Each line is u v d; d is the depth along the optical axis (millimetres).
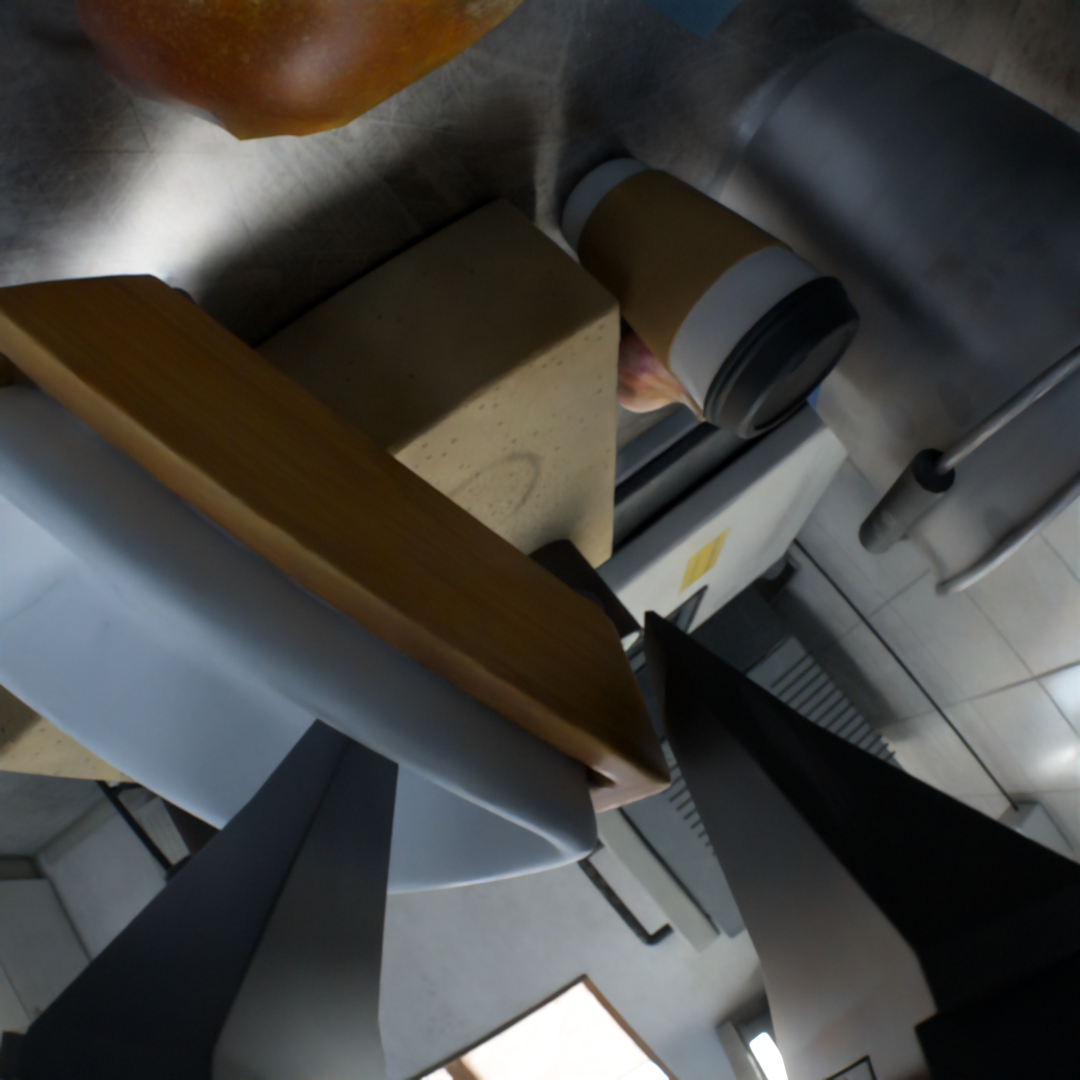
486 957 2105
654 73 221
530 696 99
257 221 176
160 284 99
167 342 91
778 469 595
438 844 129
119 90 119
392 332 209
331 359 207
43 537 106
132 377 81
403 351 206
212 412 89
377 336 209
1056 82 326
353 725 87
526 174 229
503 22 170
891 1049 53
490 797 95
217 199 162
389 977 2092
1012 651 792
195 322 100
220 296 188
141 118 129
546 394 224
